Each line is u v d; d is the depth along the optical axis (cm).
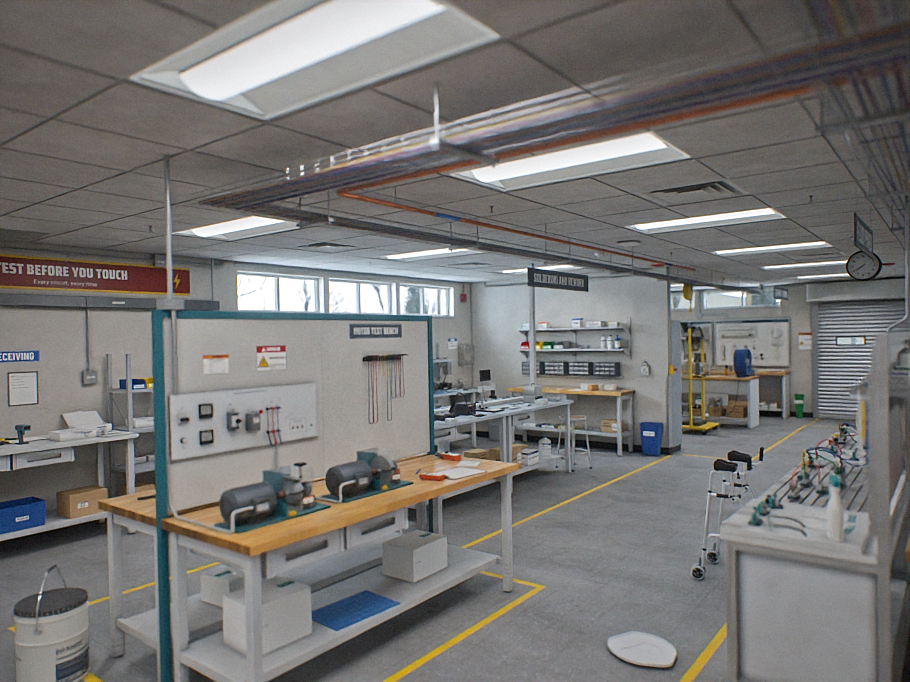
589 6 184.9
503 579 439.9
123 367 657.9
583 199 449.1
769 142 321.7
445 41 211.8
